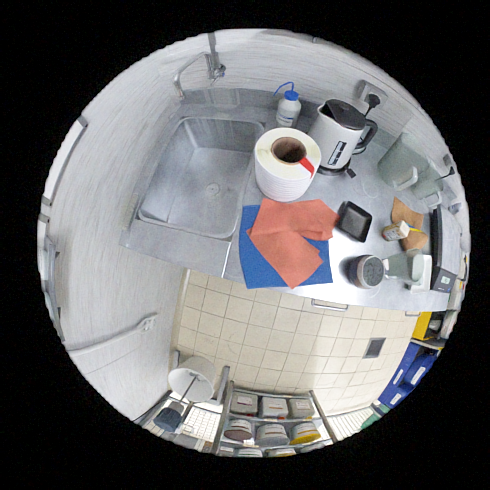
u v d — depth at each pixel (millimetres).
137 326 752
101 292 518
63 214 286
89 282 447
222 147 802
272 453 385
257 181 525
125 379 604
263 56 344
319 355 1313
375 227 536
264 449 444
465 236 669
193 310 1382
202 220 773
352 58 216
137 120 471
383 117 435
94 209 431
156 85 442
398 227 436
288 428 764
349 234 509
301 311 1370
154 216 660
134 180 607
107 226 519
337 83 384
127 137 467
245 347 1338
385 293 507
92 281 464
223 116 600
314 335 1340
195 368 1068
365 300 506
